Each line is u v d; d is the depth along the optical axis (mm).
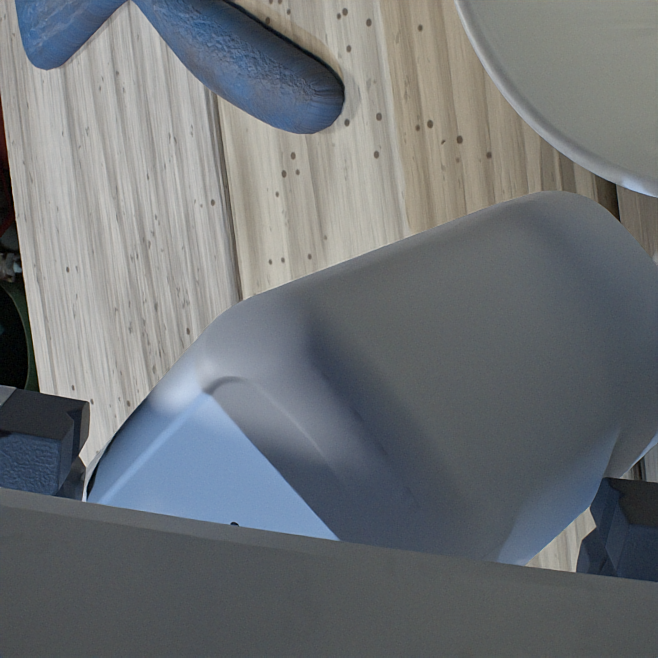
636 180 153
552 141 162
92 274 367
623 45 185
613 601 96
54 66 361
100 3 331
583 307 157
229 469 135
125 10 335
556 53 176
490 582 97
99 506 101
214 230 318
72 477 148
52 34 348
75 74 359
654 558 137
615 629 92
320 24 277
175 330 338
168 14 302
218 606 87
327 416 124
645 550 137
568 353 149
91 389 378
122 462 147
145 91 333
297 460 128
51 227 382
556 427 140
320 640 85
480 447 128
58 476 136
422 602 92
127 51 337
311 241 291
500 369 138
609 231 177
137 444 144
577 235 169
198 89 315
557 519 141
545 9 179
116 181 350
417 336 133
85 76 355
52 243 383
